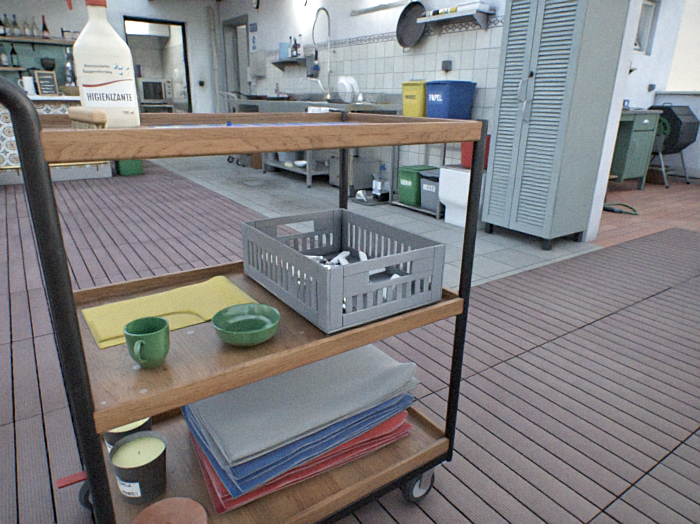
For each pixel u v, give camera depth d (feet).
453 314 3.349
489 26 12.405
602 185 11.013
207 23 26.464
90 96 2.822
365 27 16.539
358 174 16.485
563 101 9.557
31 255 9.700
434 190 13.269
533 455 4.487
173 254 9.916
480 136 3.002
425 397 5.326
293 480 3.316
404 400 3.886
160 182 17.896
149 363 2.556
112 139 1.839
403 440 3.852
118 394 2.368
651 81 19.782
